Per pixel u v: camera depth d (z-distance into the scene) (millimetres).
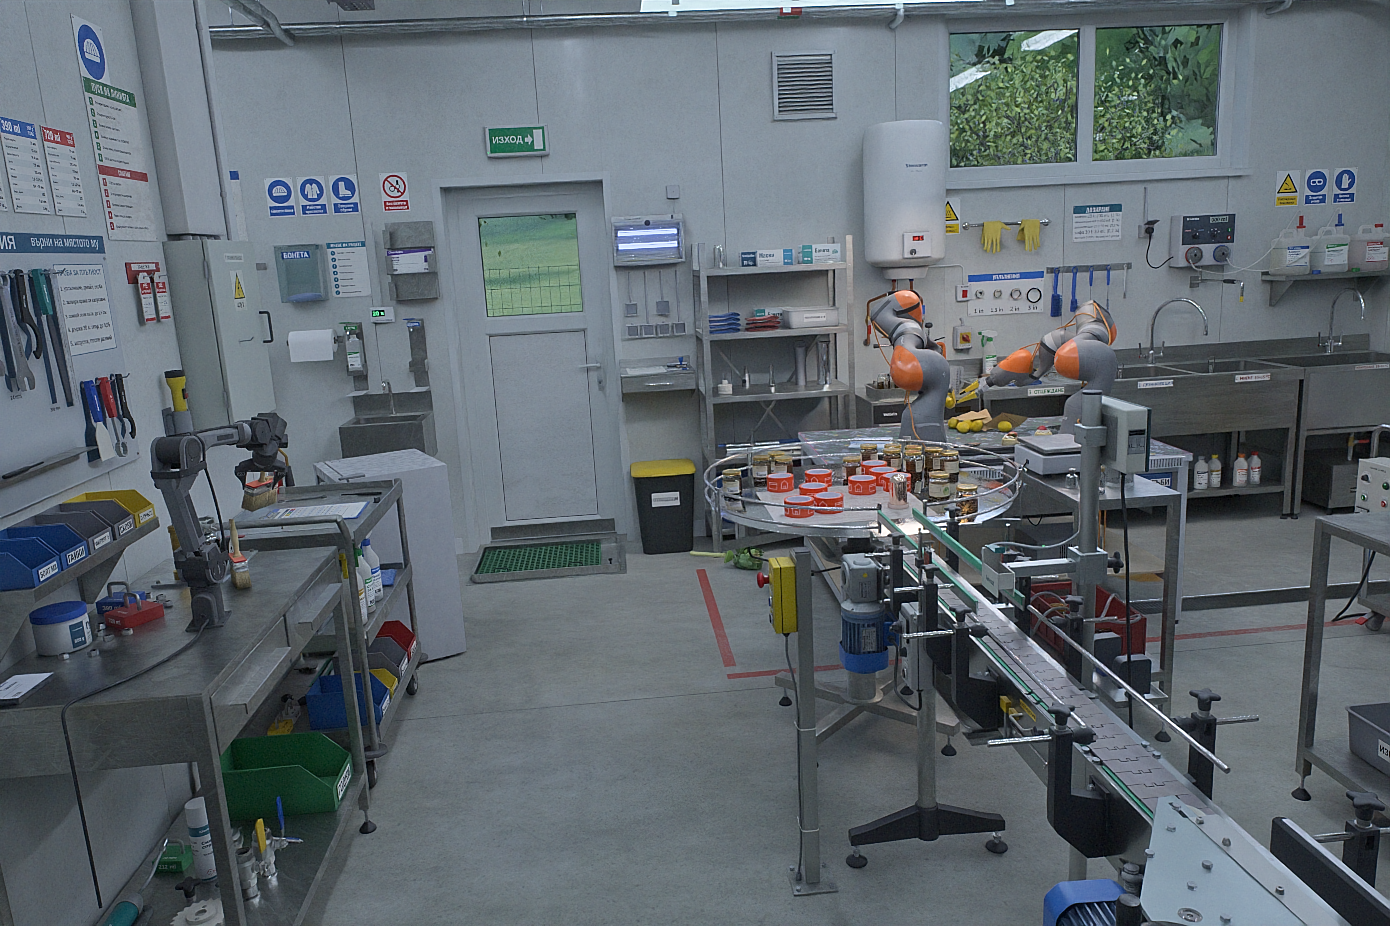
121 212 2742
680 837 2906
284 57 5244
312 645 3130
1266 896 1101
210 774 1932
